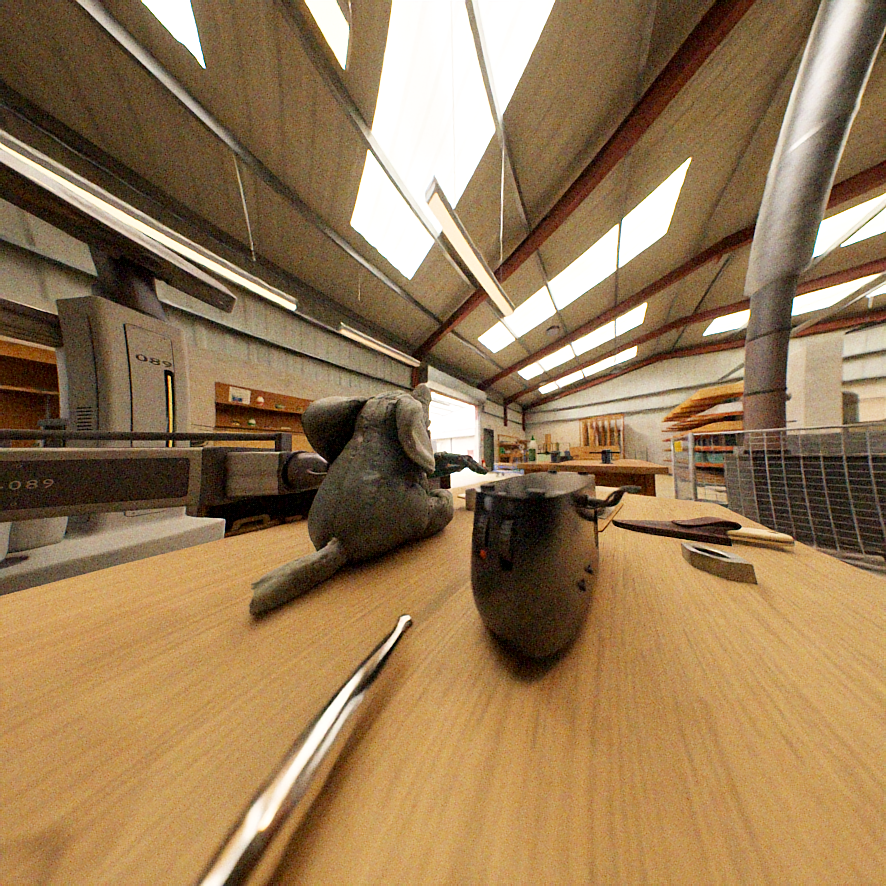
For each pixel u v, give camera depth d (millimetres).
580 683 99
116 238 488
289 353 3583
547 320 5429
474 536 119
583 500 138
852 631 153
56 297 2485
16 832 88
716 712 98
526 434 11971
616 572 183
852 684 121
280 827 63
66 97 2482
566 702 93
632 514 354
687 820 75
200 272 596
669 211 3753
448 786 75
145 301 529
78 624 166
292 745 71
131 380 499
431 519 245
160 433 347
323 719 74
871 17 1830
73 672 132
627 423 8874
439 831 69
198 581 192
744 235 4236
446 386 5968
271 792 64
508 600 98
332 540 173
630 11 2357
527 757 80
